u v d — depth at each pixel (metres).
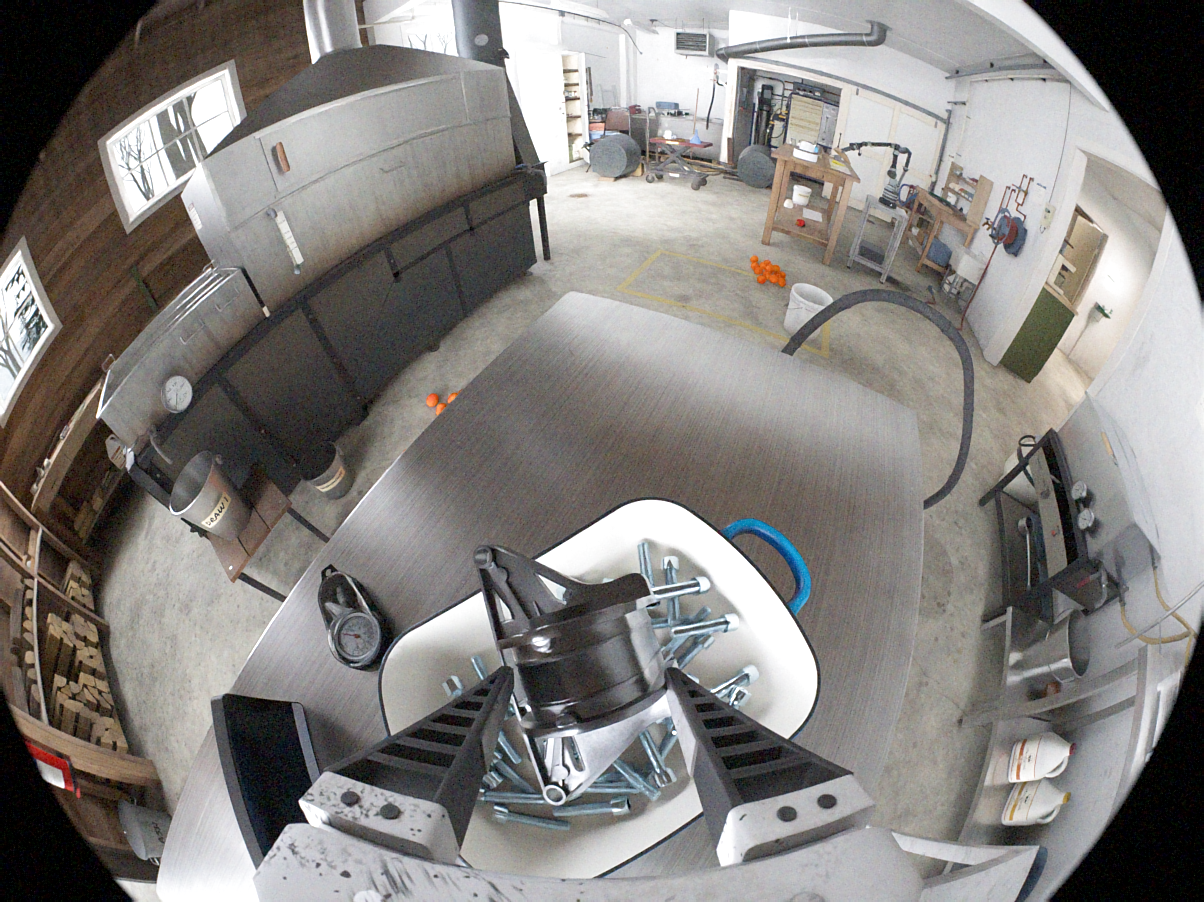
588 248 2.736
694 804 0.194
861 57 2.207
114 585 1.066
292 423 1.343
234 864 0.120
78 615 0.617
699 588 0.325
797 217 2.824
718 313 2.117
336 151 0.950
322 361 1.379
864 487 0.408
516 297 2.308
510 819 0.214
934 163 2.755
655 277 2.398
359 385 1.622
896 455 0.434
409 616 0.345
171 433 0.800
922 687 0.863
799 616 0.327
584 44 3.896
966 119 1.653
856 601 0.328
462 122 1.362
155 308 1.462
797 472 0.428
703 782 0.074
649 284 2.338
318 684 0.295
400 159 1.235
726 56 3.138
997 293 1.765
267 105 0.612
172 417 0.793
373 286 1.458
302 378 1.316
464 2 1.018
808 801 0.051
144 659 0.862
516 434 0.481
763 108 4.387
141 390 0.657
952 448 1.459
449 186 1.556
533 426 0.487
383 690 0.238
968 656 0.874
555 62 3.283
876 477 0.415
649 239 2.827
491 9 1.115
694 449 0.455
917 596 0.318
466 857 0.163
